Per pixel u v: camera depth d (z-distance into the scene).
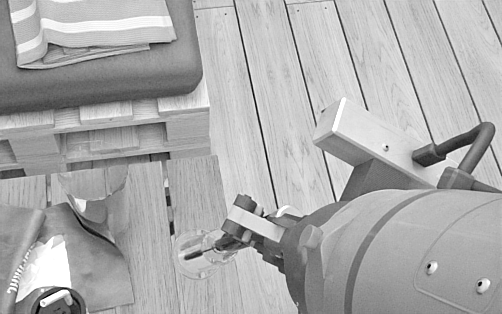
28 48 1.525
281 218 0.433
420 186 0.438
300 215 0.526
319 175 1.897
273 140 1.946
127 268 0.977
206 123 1.709
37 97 1.544
